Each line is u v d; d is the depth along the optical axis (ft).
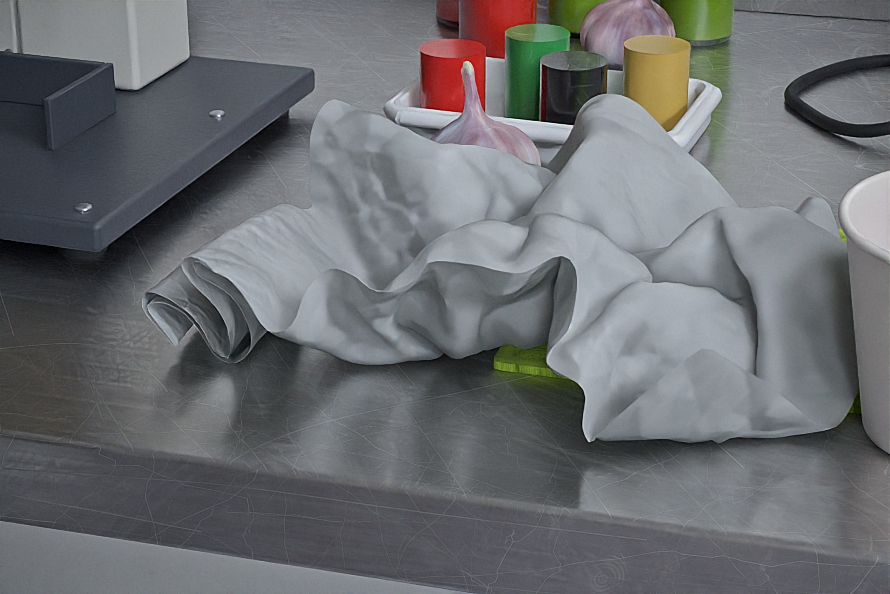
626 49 3.296
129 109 3.284
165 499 2.340
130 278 2.803
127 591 5.280
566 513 2.195
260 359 2.555
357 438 2.352
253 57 3.812
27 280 2.797
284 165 3.242
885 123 3.321
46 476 2.376
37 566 5.333
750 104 3.540
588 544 2.201
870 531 2.151
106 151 3.090
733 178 3.184
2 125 3.208
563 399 2.448
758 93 3.600
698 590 2.184
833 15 4.071
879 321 2.202
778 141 3.352
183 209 3.056
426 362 2.547
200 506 2.329
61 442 2.352
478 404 2.436
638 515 2.183
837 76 3.696
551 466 2.288
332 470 2.279
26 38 3.395
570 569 2.220
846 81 3.667
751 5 4.111
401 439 2.350
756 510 2.193
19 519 2.414
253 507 2.309
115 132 3.175
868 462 2.297
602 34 3.625
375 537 2.277
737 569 2.160
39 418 2.401
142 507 2.354
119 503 2.361
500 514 2.217
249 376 2.509
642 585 2.202
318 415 2.408
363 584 5.055
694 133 3.189
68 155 3.072
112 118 3.241
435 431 2.369
